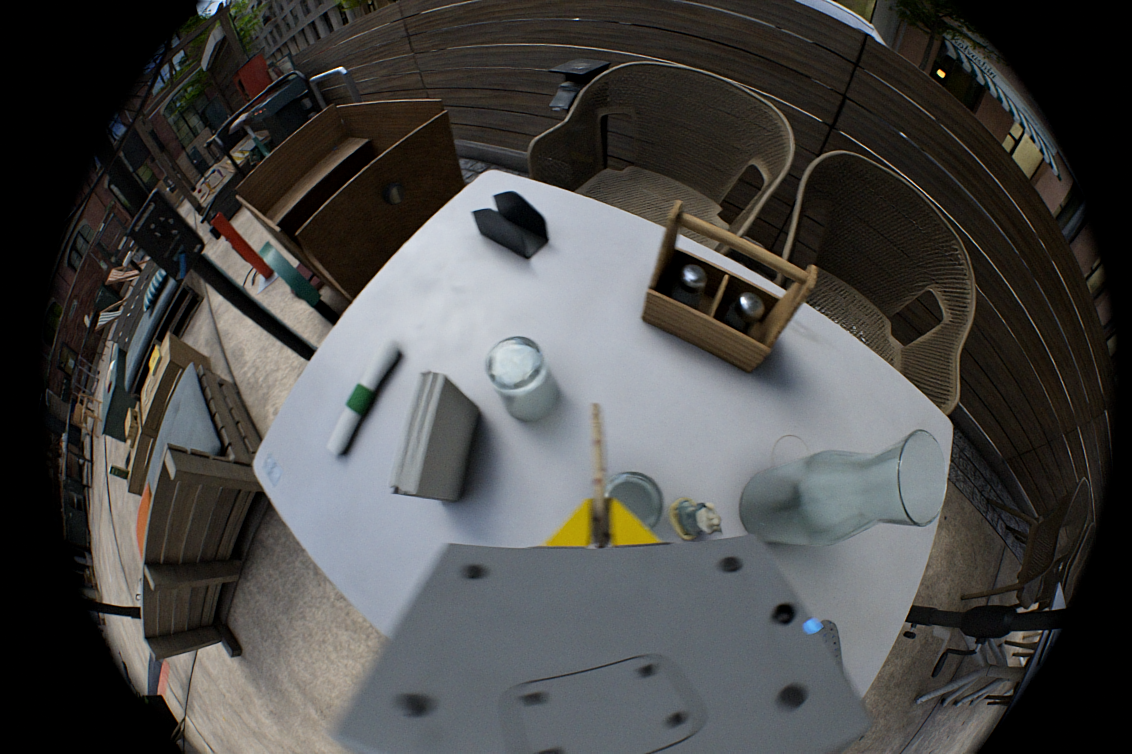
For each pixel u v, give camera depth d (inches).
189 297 57.52
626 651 2.45
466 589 3.31
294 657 31.73
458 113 56.40
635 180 37.42
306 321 54.43
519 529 15.36
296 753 20.96
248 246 50.77
